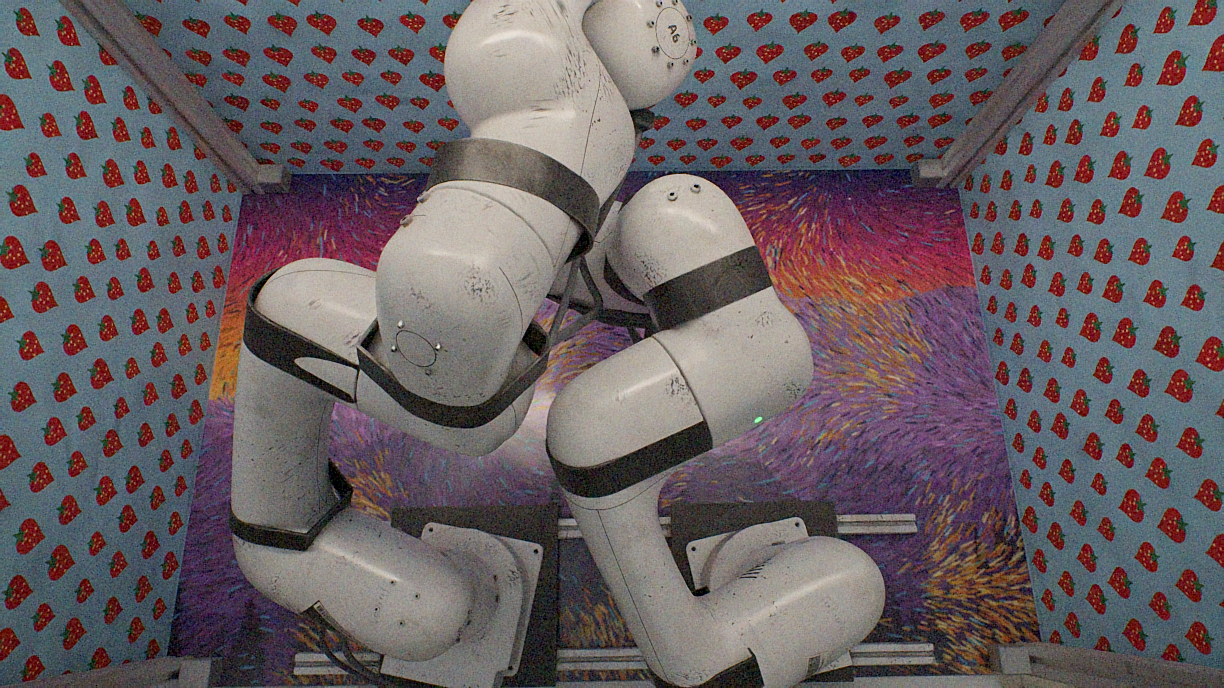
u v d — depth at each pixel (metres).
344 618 0.499
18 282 0.578
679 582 0.468
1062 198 0.735
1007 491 0.828
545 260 0.362
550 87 0.379
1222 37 0.544
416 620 0.494
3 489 0.562
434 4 0.673
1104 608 0.680
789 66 0.762
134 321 0.721
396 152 0.905
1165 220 0.601
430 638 0.499
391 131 0.862
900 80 0.787
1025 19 0.702
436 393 0.366
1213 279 0.554
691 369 0.424
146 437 0.737
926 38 0.725
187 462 0.809
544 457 0.836
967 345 0.883
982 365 0.875
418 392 0.371
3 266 0.564
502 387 0.391
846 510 0.820
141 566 0.727
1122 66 0.648
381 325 0.354
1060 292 0.740
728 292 0.427
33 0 0.597
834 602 0.498
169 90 0.738
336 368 0.406
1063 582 0.740
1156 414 0.613
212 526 0.809
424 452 0.836
